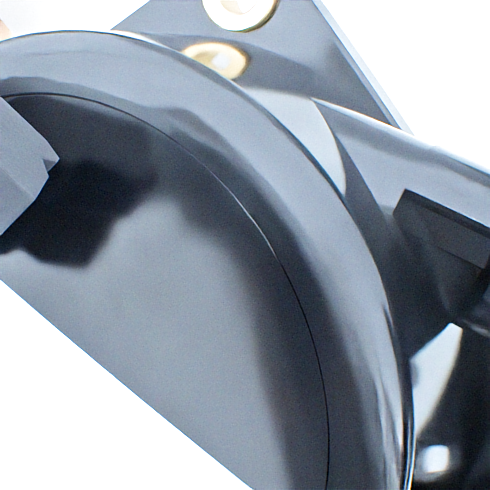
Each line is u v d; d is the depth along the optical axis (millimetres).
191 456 55
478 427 104
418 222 88
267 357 86
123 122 92
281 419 86
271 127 86
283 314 85
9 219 86
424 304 89
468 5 226
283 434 86
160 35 102
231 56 99
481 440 104
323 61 109
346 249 82
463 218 86
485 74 225
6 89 99
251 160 85
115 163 93
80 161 95
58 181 97
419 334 86
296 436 86
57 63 95
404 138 93
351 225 83
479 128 225
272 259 85
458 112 227
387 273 84
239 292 87
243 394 88
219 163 86
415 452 84
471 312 87
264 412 87
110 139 93
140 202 92
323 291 82
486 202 86
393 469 82
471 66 226
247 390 88
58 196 97
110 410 51
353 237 83
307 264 83
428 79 230
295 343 85
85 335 98
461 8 227
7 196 85
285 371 86
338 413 83
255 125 86
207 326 89
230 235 87
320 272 83
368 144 92
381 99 106
